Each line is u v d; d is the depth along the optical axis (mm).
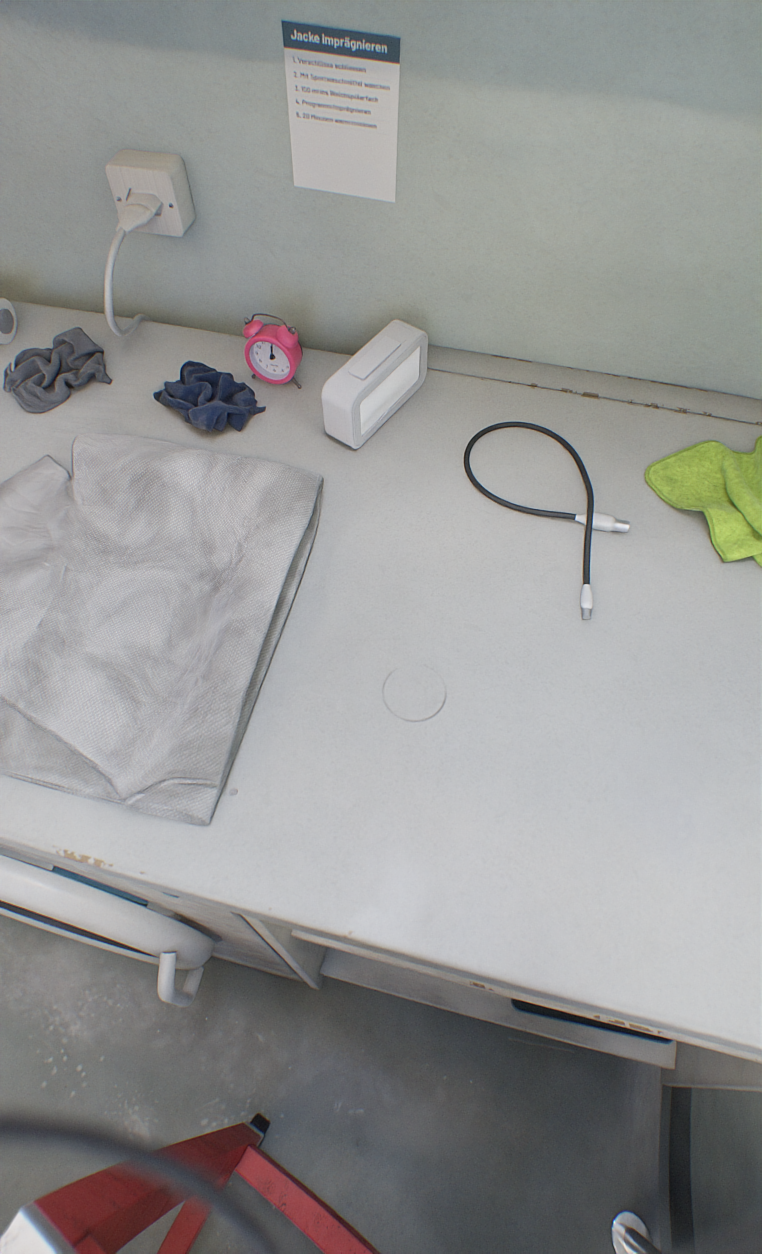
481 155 696
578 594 703
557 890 565
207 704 598
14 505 750
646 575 713
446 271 806
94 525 724
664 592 703
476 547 732
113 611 675
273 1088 1255
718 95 607
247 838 586
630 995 527
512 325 841
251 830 589
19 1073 1267
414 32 624
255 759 620
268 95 696
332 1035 1298
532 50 614
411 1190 1180
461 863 575
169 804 573
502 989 905
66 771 602
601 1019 888
